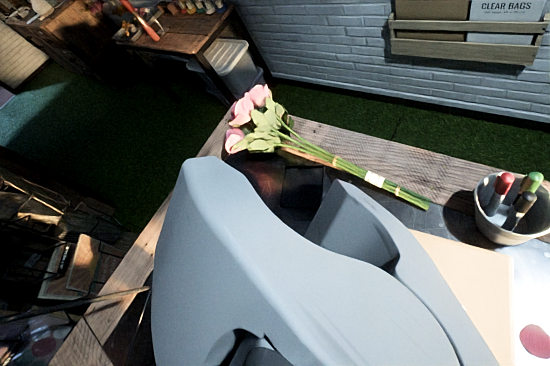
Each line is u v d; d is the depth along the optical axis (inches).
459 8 40.60
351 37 57.26
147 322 21.71
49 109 138.47
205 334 3.64
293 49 70.22
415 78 57.54
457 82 52.89
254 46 74.50
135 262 25.31
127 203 80.30
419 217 18.93
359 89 68.61
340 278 3.50
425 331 3.26
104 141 104.27
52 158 110.75
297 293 3.07
